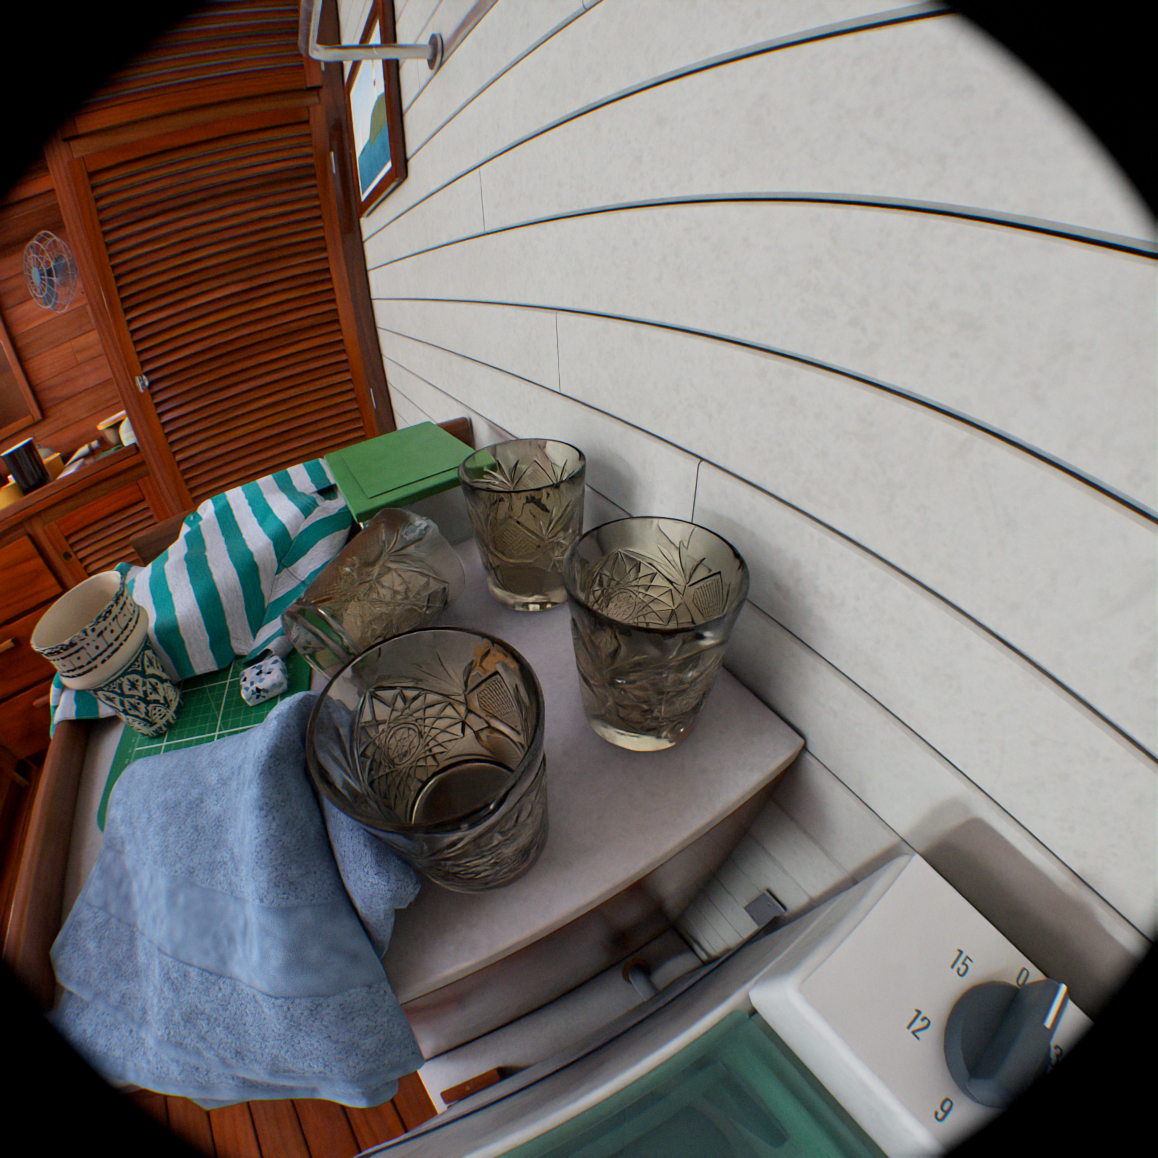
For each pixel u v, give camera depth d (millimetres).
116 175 441
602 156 206
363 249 838
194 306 685
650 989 474
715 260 184
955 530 139
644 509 319
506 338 403
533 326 353
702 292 200
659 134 168
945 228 96
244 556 335
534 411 410
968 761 154
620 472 328
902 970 105
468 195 355
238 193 610
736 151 144
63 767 194
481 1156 98
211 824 175
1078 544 97
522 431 449
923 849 185
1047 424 95
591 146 208
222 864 160
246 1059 103
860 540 180
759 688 277
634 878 204
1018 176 69
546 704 279
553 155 238
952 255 99
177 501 882
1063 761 112
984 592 134
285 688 280
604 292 262
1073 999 100
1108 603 91
